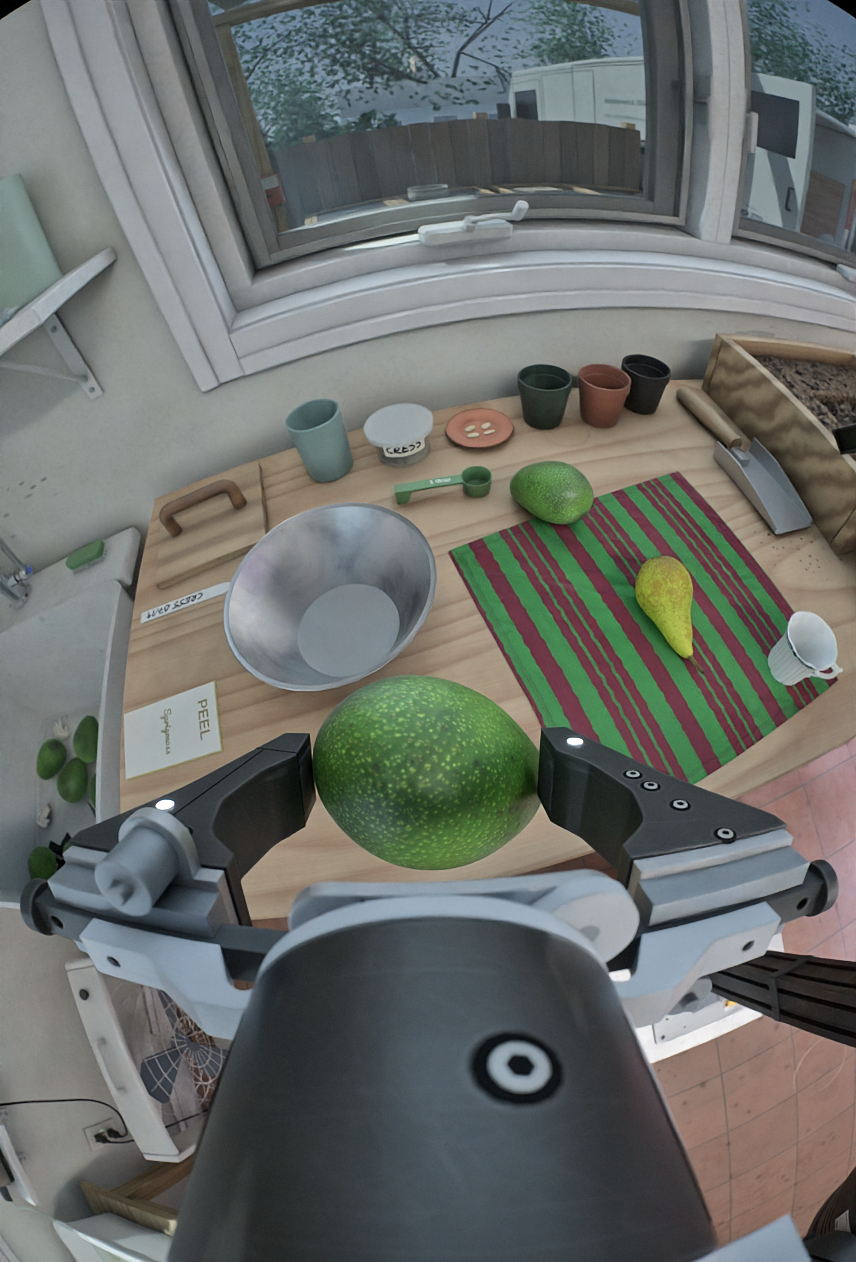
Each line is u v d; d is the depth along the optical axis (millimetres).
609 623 444
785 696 382
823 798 1072
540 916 53
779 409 458
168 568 540
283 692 456
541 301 504
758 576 445
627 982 58
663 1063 828
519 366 614
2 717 763
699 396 600
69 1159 351
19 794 754
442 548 510
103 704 526
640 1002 55
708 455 537
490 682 434
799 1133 553
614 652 430
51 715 887
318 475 574
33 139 131
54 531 647
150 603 537
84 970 660
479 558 497
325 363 555
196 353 471
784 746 362
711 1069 783
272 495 590
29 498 569
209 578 539
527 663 436
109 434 540
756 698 387
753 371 475
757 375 471
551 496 451
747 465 517
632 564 470
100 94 124
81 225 270
